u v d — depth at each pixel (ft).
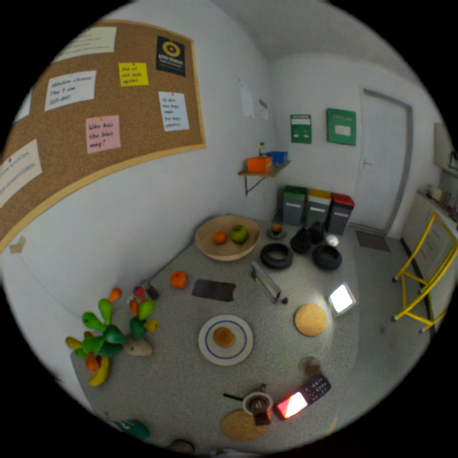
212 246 1.833
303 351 0.613
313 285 1.127
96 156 0.696
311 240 1.626
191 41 0.791
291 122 4.614
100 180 0.811
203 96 1.514
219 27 0.914
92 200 0.779
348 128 3.083
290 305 1.010
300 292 1.100
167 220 1.593
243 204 3.434
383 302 1.757
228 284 1.324
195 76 1.192
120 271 1.094
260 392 0.321
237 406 0.310
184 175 1.680
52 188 0.401
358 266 3.254
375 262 3.054
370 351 0.914
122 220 1.082
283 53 2.554
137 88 0.732
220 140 2.135
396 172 2.762
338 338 0.586
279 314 0.958
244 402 0.272
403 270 1.658
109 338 0.401
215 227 2.088
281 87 3.876
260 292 1.195
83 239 0.732
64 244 0.556
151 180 1.290
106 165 0.803
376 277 2.565
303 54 2.252
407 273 1.497
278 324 0.878
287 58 2.772
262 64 2.867
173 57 0.803
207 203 2.215
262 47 2.355
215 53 1.271
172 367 0.582
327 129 3.842
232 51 1.547
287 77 3.436
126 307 1.035
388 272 2.426
